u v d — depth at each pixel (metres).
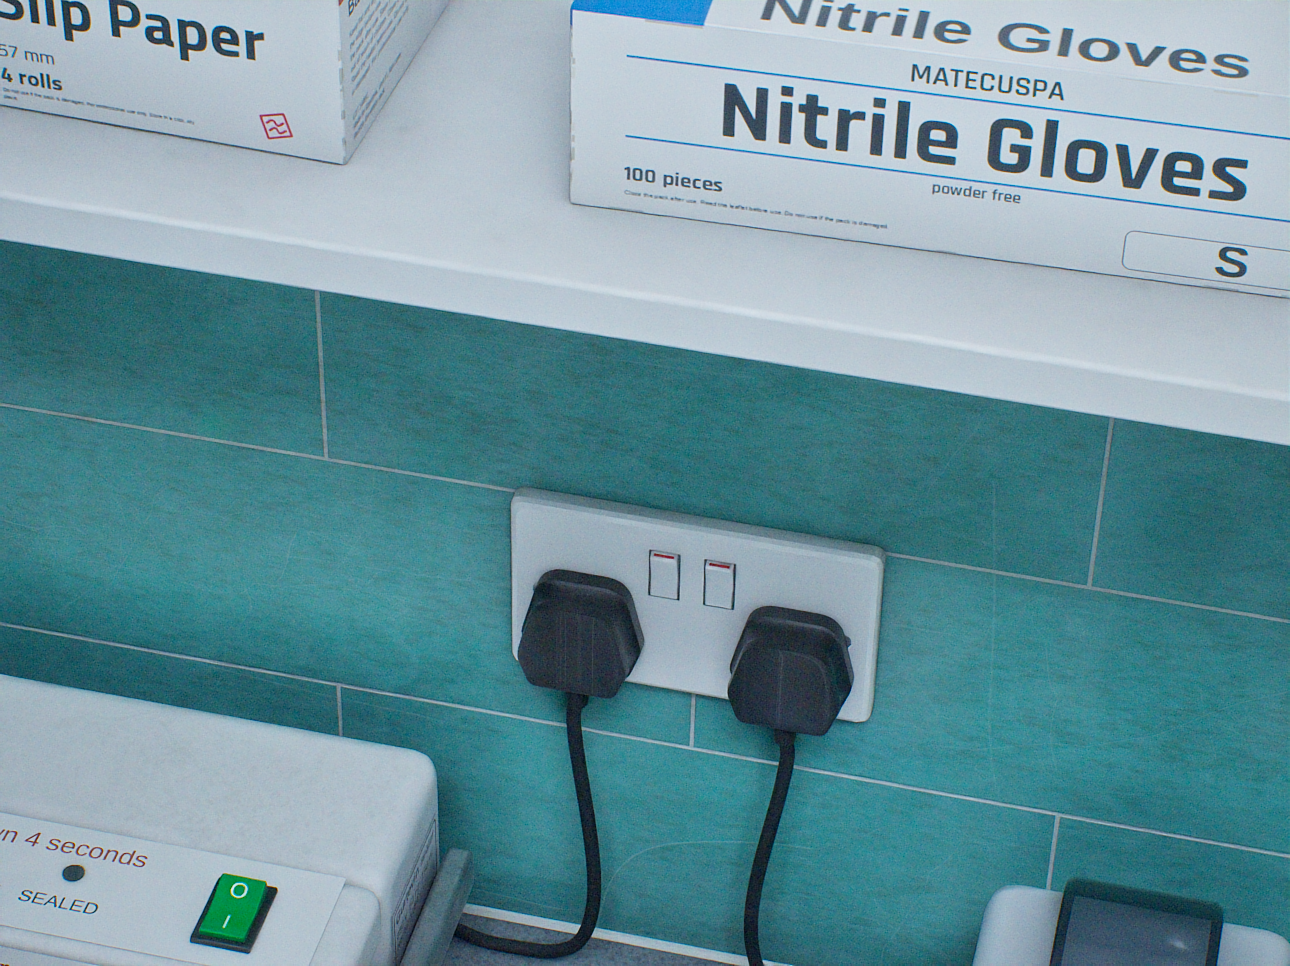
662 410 1.255
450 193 0.995
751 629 1.286
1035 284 0.965
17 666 1.425
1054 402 0.946
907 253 0.976
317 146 1.003
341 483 1.316
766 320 0.953
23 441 1.343
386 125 1.023
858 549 1.269
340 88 0.988
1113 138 0.939
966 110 0.943
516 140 1.018
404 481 1.308
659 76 0.957
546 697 1.362
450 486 1.303
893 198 0.967
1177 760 1.302
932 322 0.950
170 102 1.008
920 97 0.944
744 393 1.240
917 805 1.351
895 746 1.333
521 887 1.436
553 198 0.994
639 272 0.966
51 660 1.418
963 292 0.961
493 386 1.267
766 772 1.359
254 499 1.332
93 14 0.995
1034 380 0.943
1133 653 1.274
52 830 1.305
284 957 1.256
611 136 0.973
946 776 1.337
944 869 1.369
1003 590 1.270
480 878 1.439
